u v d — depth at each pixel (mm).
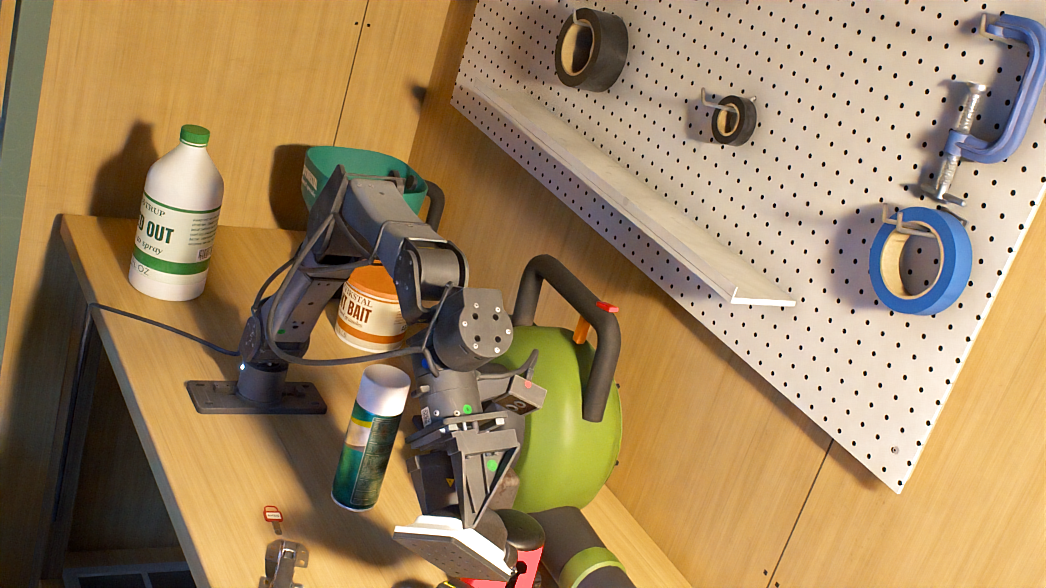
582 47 1909
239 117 2327
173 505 1585
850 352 1453
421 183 2226
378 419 1596
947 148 1314
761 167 1596
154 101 2246
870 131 1442
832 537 1499
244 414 1793
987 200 1301
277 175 2414
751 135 1598
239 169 2375
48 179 2231
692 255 1550
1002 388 1307
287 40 2296
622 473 1861
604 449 1587
